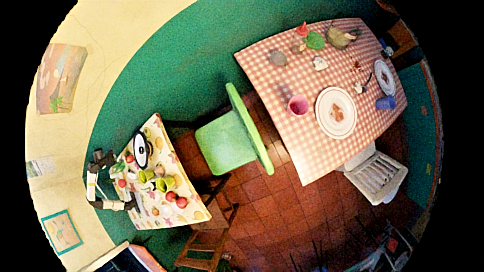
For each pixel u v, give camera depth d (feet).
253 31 1.438
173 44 1.103
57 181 0.882
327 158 1.595
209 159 3.180
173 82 1.798
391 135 2.725
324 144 1.592
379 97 1.194
